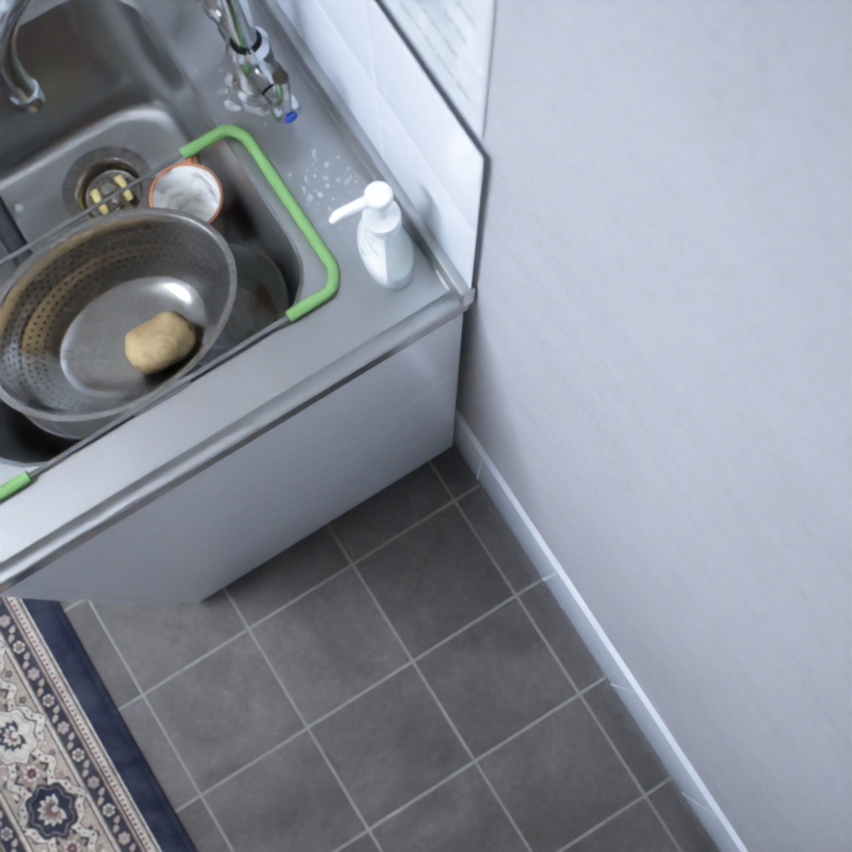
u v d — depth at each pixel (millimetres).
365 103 1009
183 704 1892
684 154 496
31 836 1851
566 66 560
